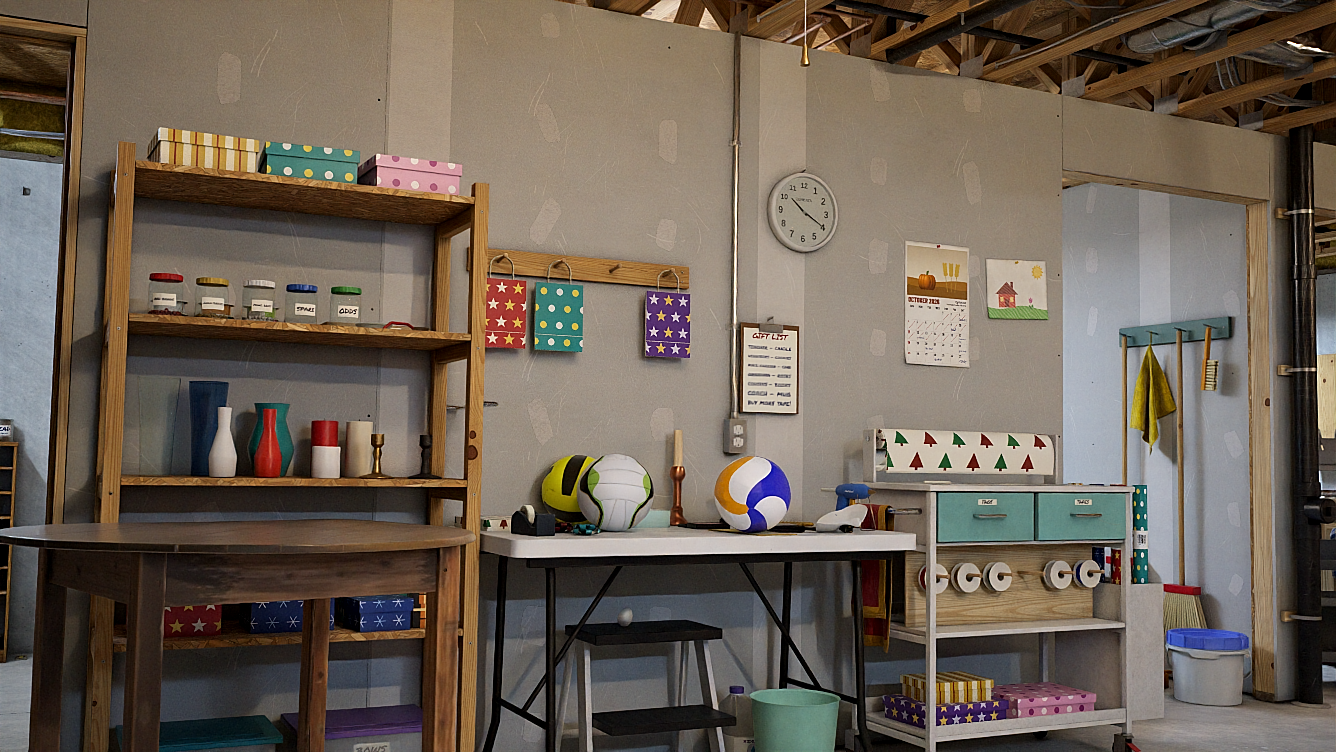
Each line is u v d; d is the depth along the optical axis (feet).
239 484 10.009
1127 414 19.648
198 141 10.142
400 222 11.925
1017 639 14.982
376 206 11.177
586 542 10.435
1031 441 14.255
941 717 12.615
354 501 11.640
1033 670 15.065
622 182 13.015
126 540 7.130
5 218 19.573
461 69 12.314
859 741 13.376
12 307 19.551
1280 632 16.972
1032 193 15.452
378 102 11.935
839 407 14.045
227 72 11.342
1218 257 18.253
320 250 11.624
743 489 11.162
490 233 12.356
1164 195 19.187
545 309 12.357
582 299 12.536
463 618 10.756
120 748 9.848
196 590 7.155
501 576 11.748
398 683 11.727
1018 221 15.330
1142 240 19.534
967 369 14.866
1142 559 13.926
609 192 12.944
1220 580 17.973
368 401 11.745
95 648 9.491
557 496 11.947
